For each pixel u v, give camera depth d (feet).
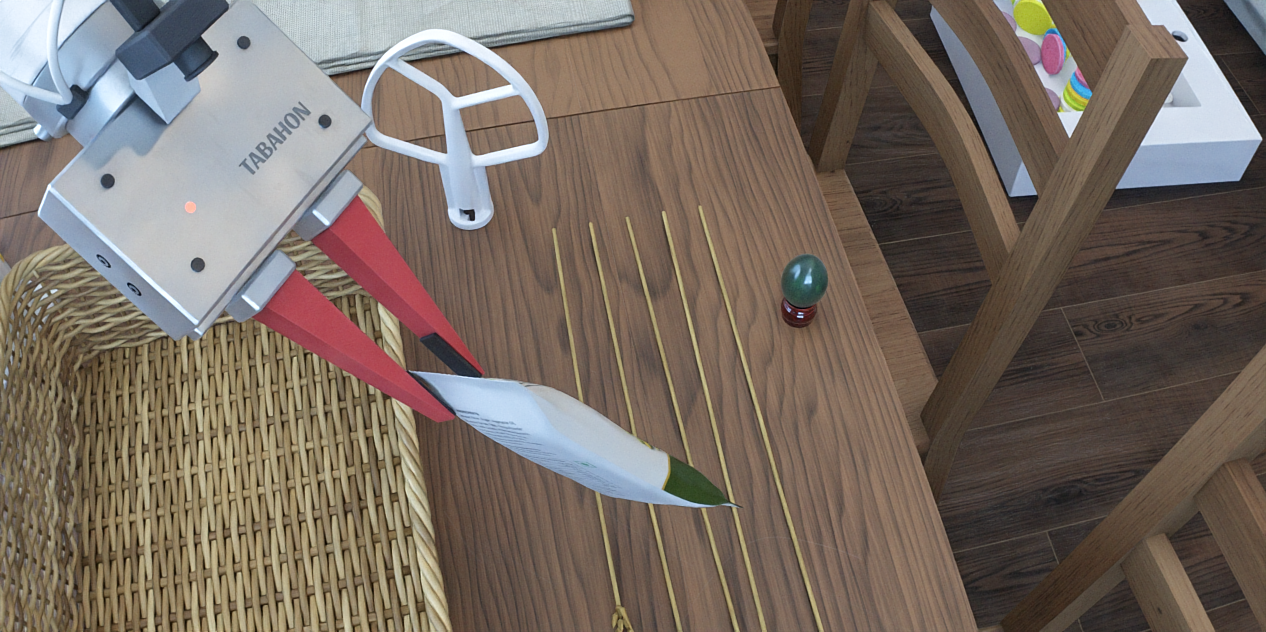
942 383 3.273
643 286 2.536
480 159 2.518
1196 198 5.938
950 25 3.042
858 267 3.822
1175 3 6.425
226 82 1.477
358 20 3.105
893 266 5.693
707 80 2.951
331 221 1.565
